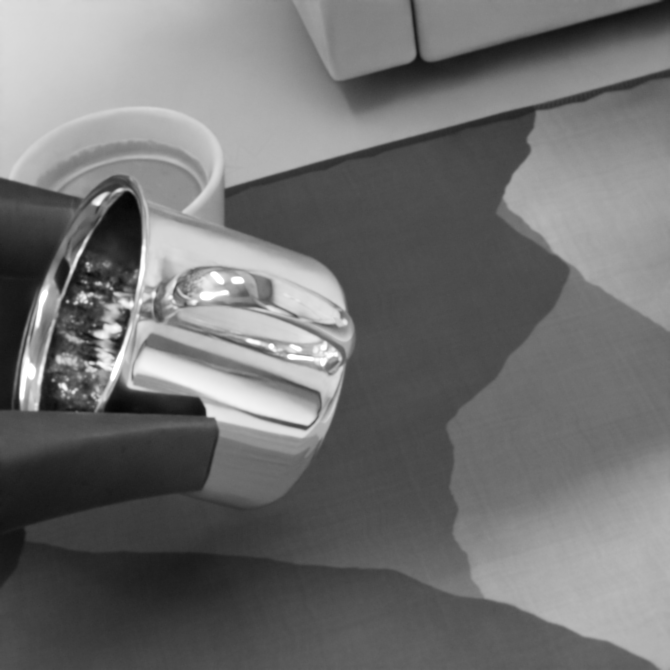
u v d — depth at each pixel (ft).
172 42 2.336
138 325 1.337
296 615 1.665
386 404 1.836
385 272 1.974
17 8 2.435
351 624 1.650
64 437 1.296
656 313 1.881
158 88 2.269
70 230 1.503
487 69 2.216
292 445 1.406
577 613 1.627
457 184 2.063
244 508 1.464
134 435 1.322
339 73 2.138
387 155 2.115
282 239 2.033
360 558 1.701
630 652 1.591
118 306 1.540
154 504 1.779
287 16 2.346
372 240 2.013
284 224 2.050
